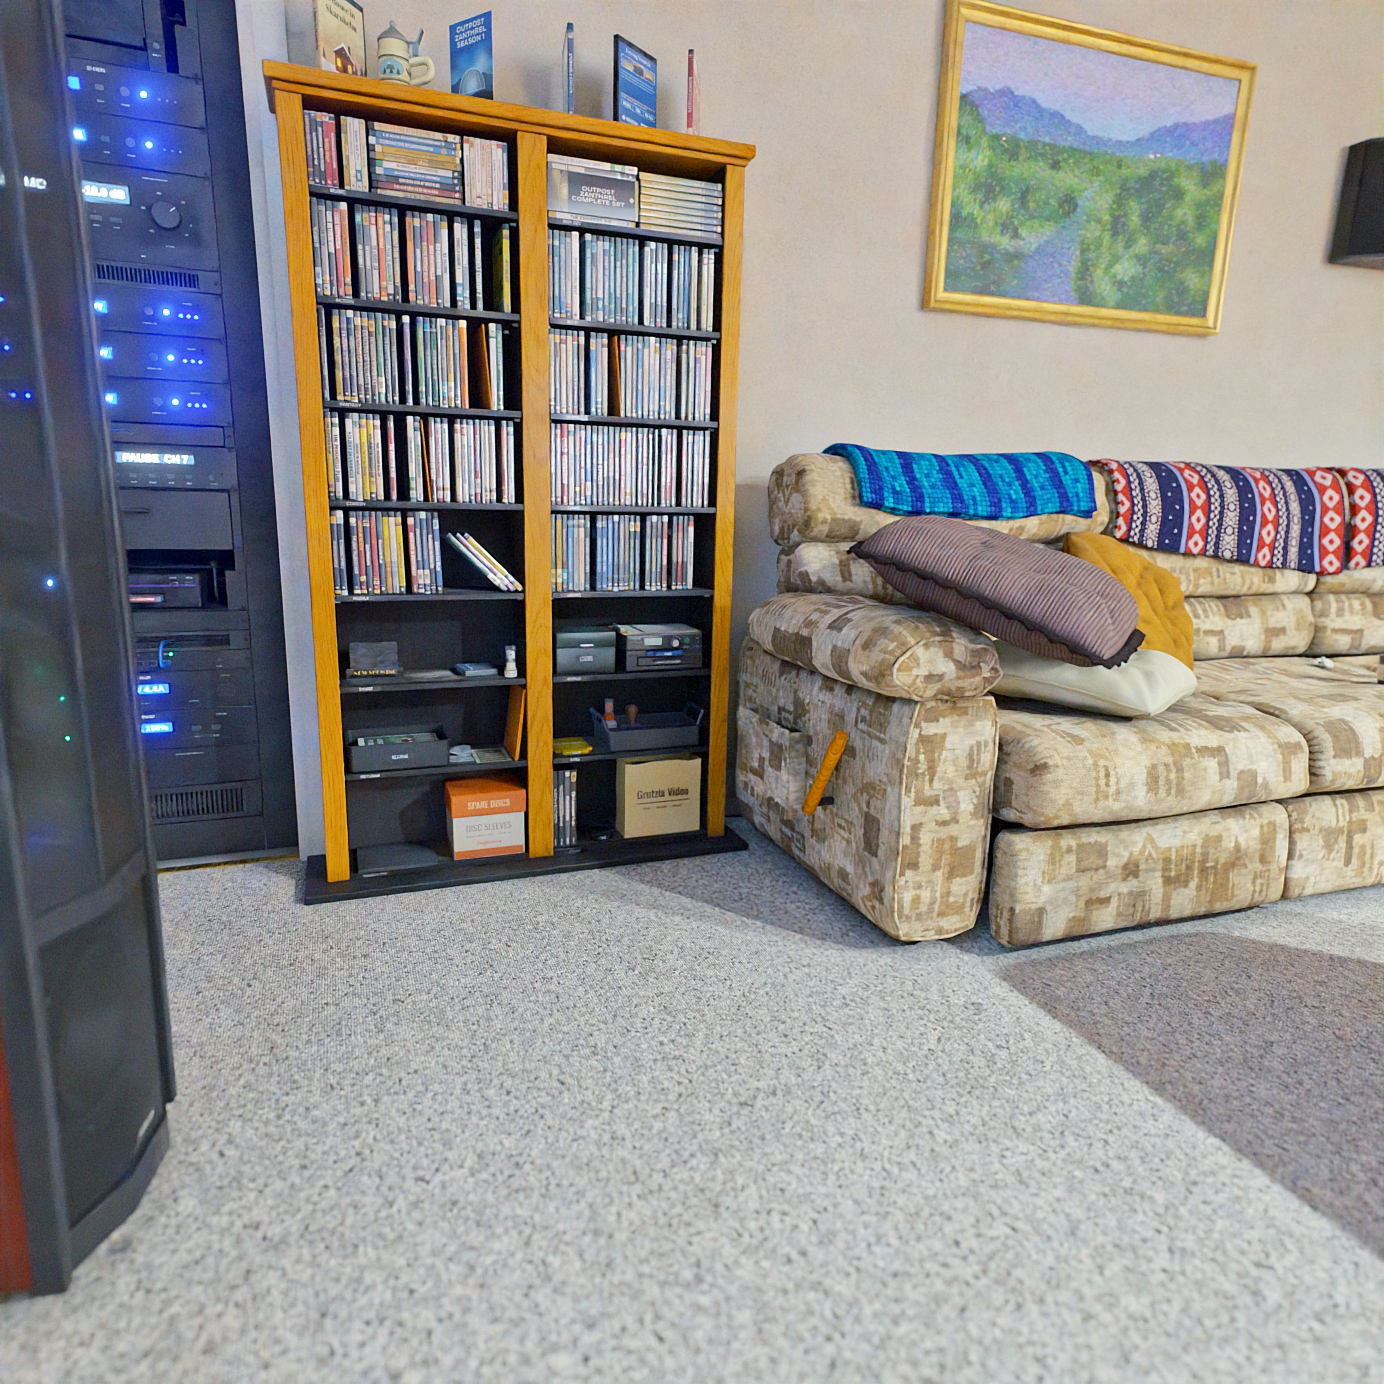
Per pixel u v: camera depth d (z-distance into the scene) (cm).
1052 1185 121.4
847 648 171.9
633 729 227.7
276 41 186.2
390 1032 151.4
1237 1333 101.2
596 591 212.4
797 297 236.1
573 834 222.7
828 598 197.2
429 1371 94.4
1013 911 176.5
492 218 190.5
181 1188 117.9
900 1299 103.8
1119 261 265.0
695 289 206.9
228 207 197.0
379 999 161.0
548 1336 98.3
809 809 189.8
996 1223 114.8
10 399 88.9
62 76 104.1
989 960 179.3
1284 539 258.6
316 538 188.5
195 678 212.1
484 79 186.1
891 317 246.3
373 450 190.5
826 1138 128.8
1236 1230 115.2
